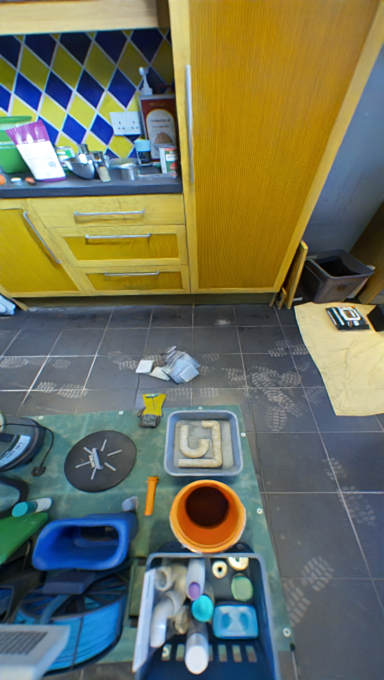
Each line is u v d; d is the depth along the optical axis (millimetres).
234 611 700
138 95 989
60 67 998
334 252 1708
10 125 1004
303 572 784
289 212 1089
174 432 1106
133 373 1355
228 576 779
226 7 605
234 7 604
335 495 928
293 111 782
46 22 725
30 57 973
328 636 692
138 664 550
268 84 725
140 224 1136
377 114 1137
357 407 1169
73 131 1187
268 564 798
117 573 793
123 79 1029
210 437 1091
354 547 822
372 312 1561
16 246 1251
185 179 960
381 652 670
